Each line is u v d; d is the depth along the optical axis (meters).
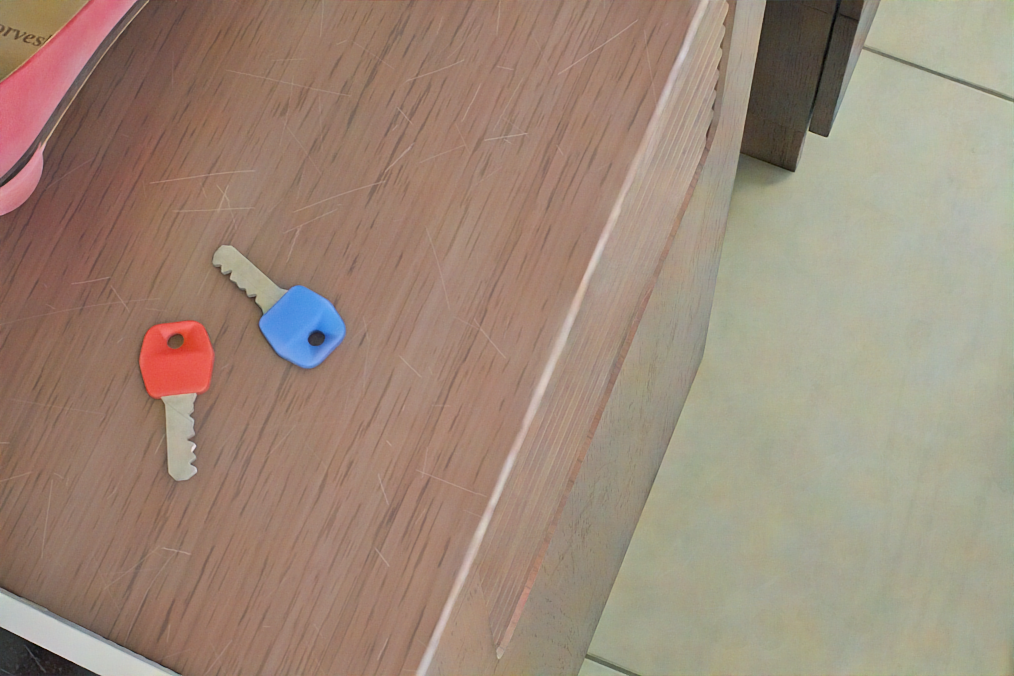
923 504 1.585
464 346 0.624
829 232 1.671
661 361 1.187
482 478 0.609
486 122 0.653
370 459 0.611
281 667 0.587
